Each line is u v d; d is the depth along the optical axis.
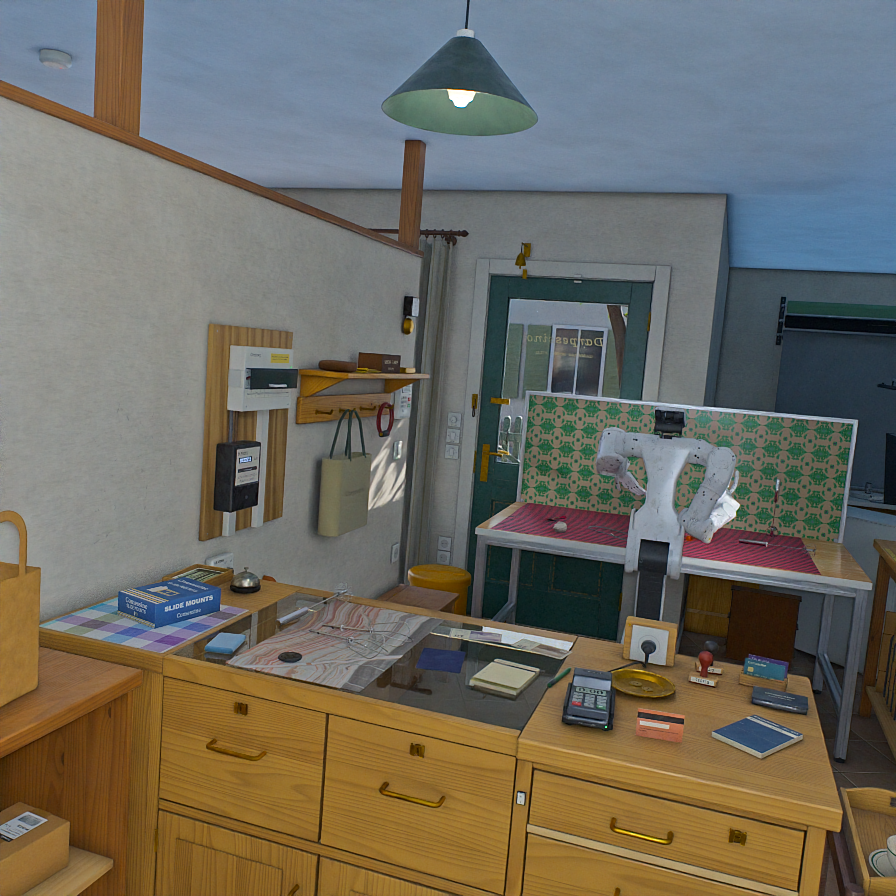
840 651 4.864
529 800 1.582
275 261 2.828
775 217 5.154
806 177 4.090
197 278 2.434
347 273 3.350
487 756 1.598
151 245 2.231
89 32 2.855
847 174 3.970
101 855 1.830
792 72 2.716
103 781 1.812
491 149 4.024
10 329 1.829
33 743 1.867
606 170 4.269
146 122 4.024
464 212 5.080
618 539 4.011
